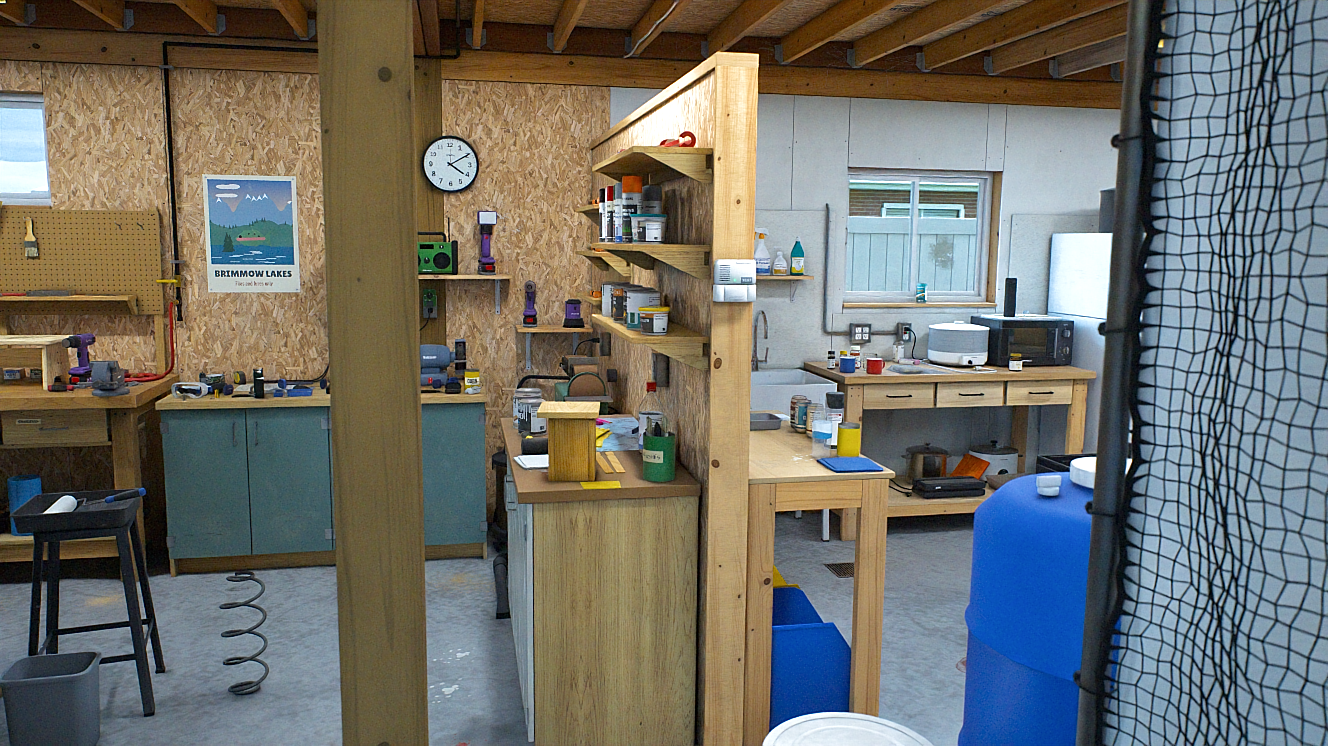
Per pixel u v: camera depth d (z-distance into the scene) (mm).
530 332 5116
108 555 4488
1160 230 1217
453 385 4782
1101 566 1305
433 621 4079
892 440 5888
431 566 4761
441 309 5229
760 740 3041
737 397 2842
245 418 4533
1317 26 1248
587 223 5331
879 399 5173
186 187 4889
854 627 3076
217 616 4107
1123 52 5144
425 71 5052
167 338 4963
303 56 4922
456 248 4997
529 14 4880
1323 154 1267
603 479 2966
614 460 3207
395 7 1524
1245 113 1095
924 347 5838
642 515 2905
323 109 1522
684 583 2962
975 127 5732
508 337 5324
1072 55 5564
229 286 4991
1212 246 1160
